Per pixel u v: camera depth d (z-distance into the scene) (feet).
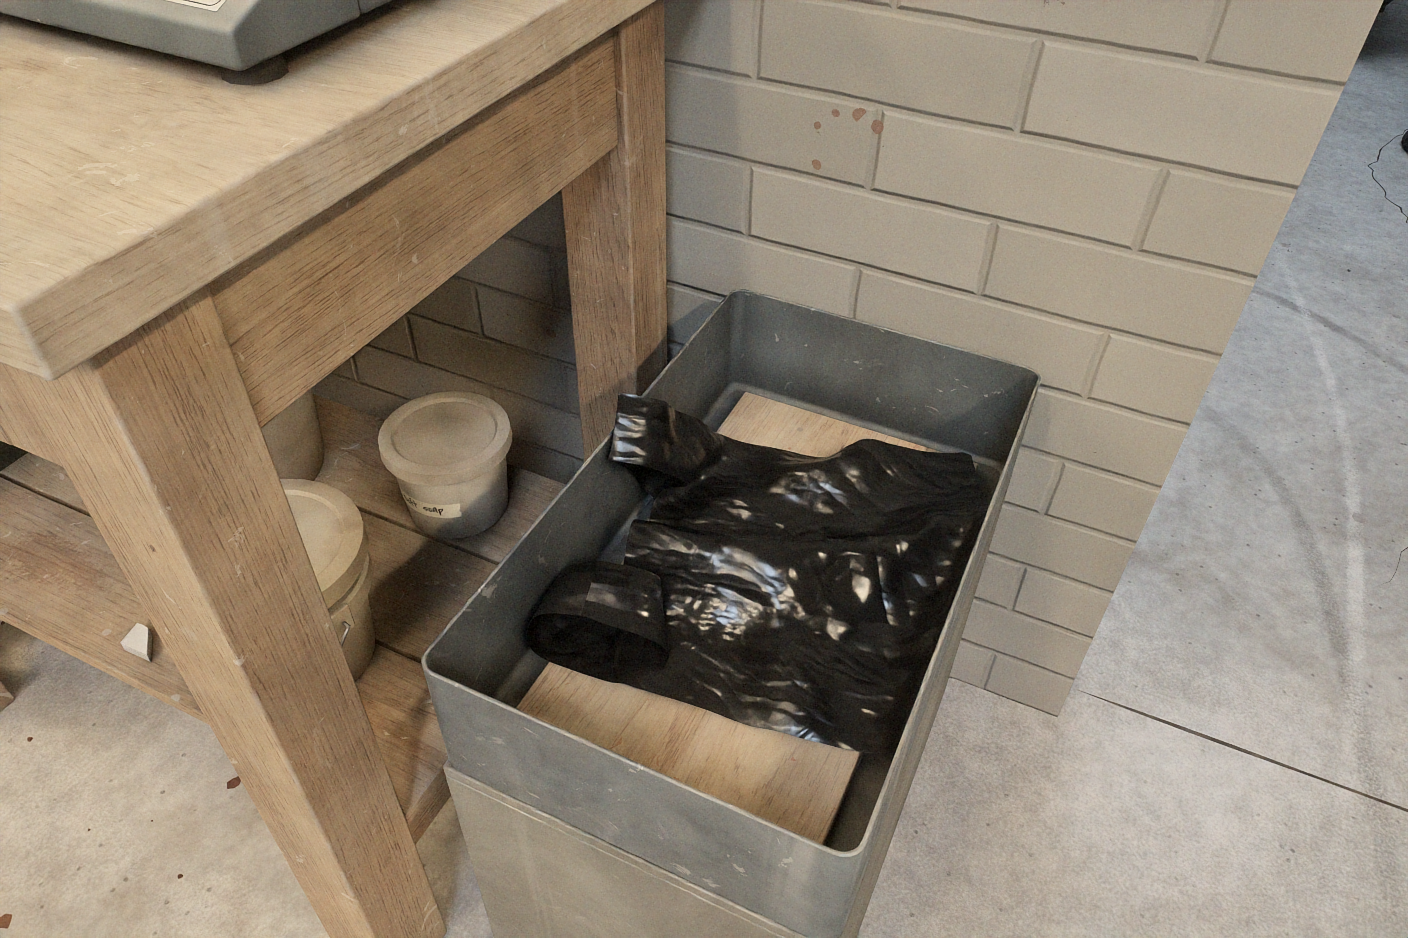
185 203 1.378
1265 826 3.565
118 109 1.595
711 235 3.189
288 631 2.026
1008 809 3.591
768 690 2.406
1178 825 3.560
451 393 3.536
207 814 3.509
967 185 2.722
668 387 2.913
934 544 2.685
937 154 2.705
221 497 1.746
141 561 1.807
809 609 2.535
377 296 1.999
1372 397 5.412
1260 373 5.549
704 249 3.235
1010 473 2.956
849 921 2.228
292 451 3.502
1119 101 2.428
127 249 1.304
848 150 2.809
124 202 1.376
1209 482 4.885
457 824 3.502
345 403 4.670
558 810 2.221
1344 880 3.425
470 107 1.859
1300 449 5.082
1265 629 4.222
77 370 1.460
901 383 3.130
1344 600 4.350
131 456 1.559
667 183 3.140
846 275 3.064
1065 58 2.421
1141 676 4.030
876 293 3.057
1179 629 4.211
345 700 2.289
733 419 3.202
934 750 3.761
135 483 1.614
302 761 2.209
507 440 3.380
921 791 3.635
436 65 1.756
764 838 1.886
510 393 4.105
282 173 1.500
